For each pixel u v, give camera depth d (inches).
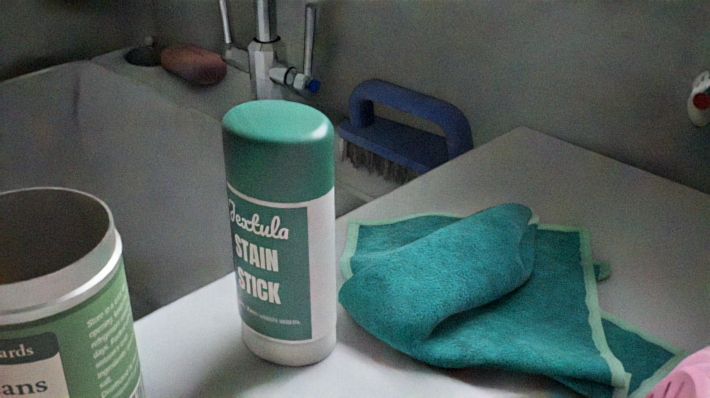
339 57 37.62
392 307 16.99
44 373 12.90
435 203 22.21
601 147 29.45
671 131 27.32
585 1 27.87
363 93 31.80
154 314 18.36
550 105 30.36
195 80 39.53
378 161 32.57
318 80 34.97
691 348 17.26
